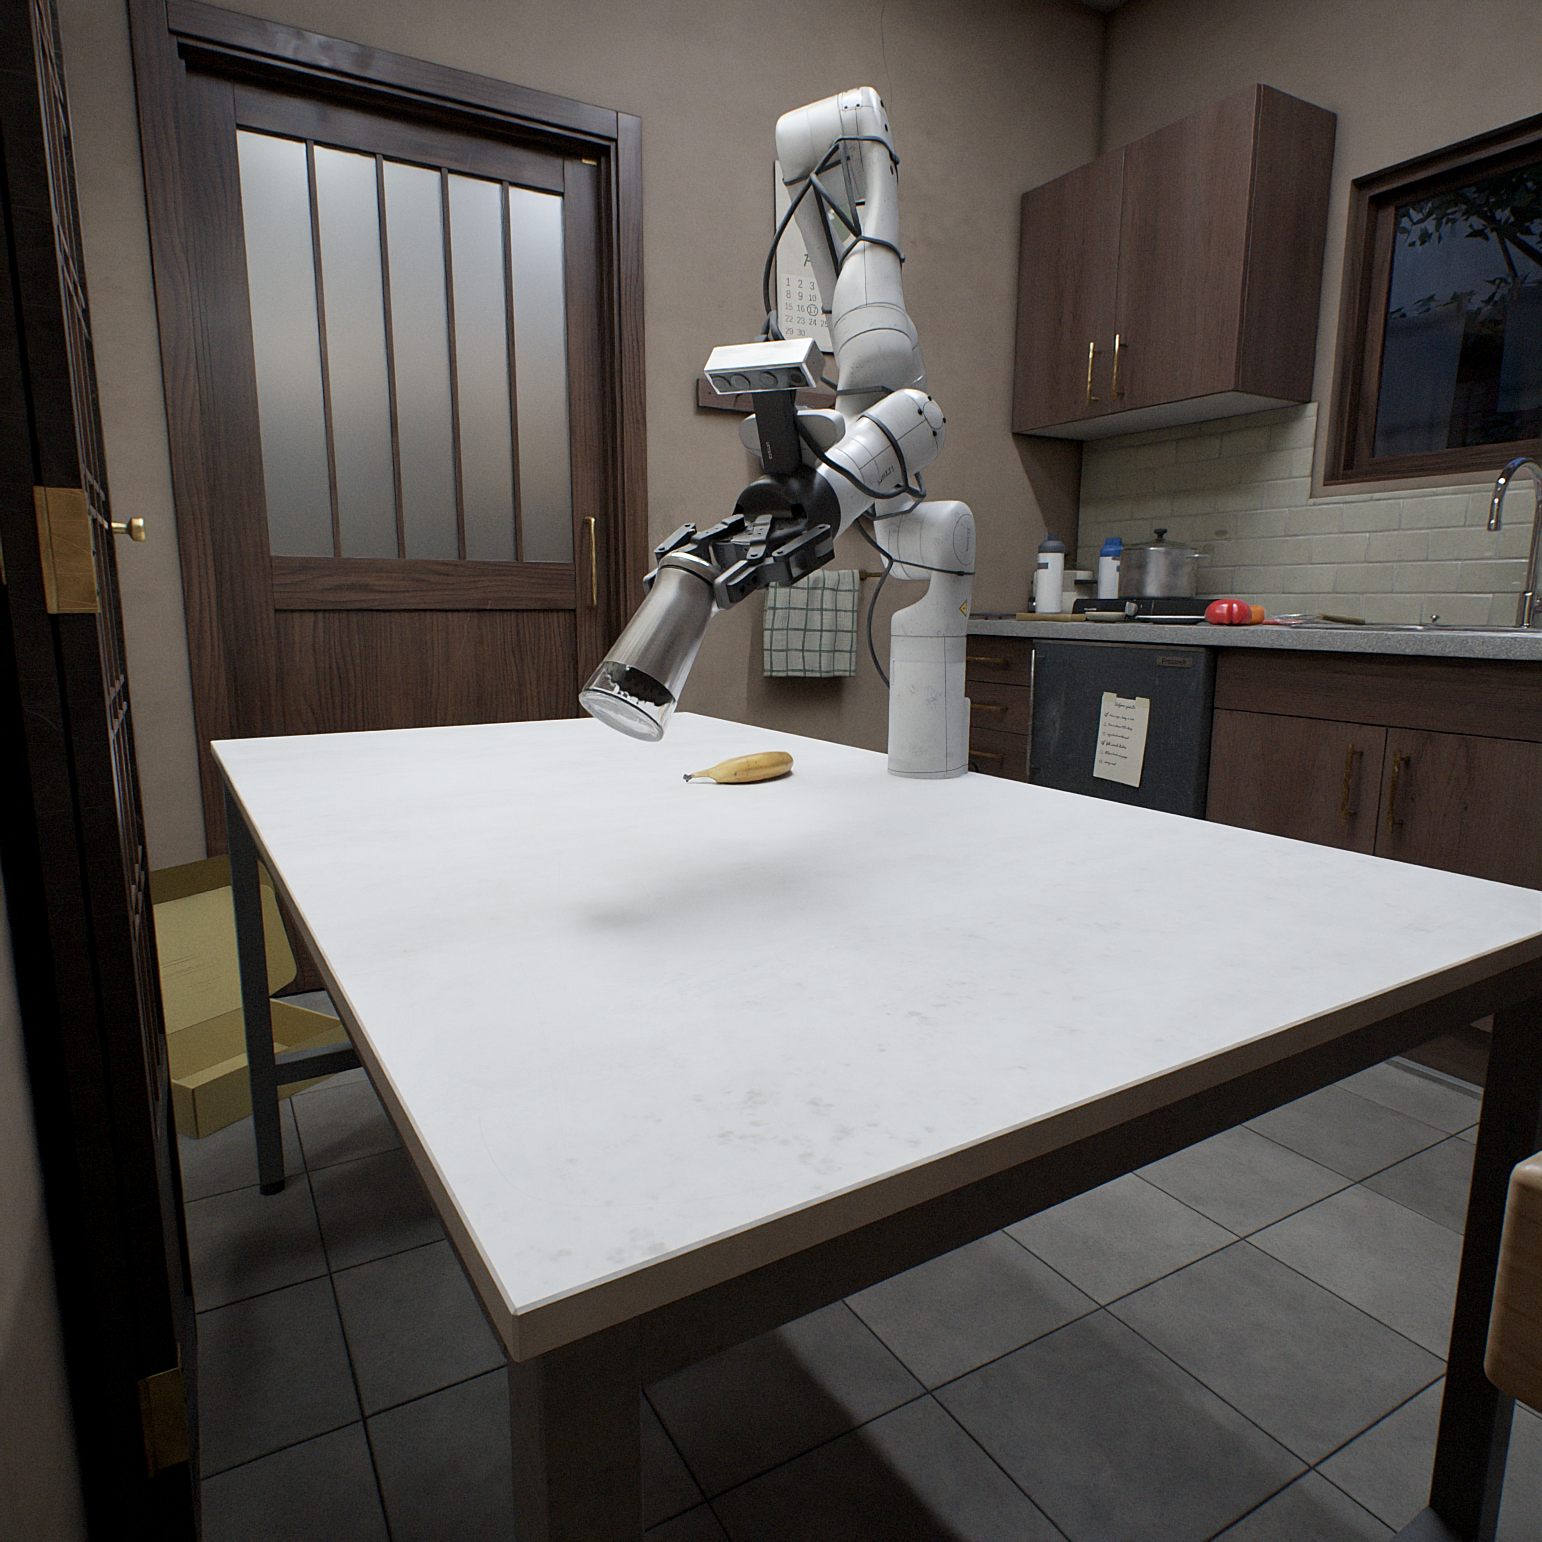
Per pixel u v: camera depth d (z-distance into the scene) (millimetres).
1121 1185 1669
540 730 1670
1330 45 2580
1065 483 3364
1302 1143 1801
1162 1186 1666
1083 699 2648
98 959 796
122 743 1040
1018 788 1175
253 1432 1167
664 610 688
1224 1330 1338
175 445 2092
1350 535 2627
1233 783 2332
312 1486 1096
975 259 3047
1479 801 1888
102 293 2004
